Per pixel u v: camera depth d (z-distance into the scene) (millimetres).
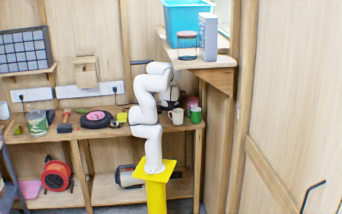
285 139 1083
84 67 2323
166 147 2796
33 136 2049
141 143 2744
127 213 2580
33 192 2451
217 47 1410
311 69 874
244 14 1372
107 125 2159
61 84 2413
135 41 2351
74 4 2165
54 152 2668
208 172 2405
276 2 1049
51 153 2669
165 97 2049
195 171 2354
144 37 2347
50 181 2404
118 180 2512
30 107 2335
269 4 1108
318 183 825
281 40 1050
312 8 825
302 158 963
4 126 2173
